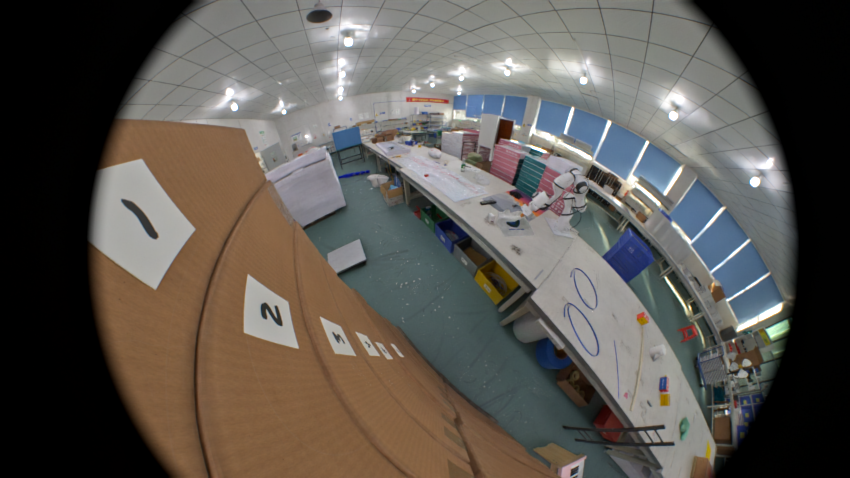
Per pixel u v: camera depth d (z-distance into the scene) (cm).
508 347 119.2
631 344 46.0
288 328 8.5
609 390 32.1
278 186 135.7
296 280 15.4
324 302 20.2
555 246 110.7
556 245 111.6
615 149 280.2
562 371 90.0
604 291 79.8
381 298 148.6
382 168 407.2
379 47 127.5
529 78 248.7
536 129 548.1
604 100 144.4
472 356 115.0
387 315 137.1
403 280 164.7
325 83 229.7
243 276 5.5
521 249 106.0
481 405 84.0
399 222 230.1
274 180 140.6
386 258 183.4
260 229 10.2
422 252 192.4
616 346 49.5
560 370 92.9
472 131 387.2
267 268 9.5
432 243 203.3
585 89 154.1
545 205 105.6
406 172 195.7
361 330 29.3
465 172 202.6
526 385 92.2
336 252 173.2
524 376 98.5
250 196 9.2
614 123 221.5
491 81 379.9
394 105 703.2
